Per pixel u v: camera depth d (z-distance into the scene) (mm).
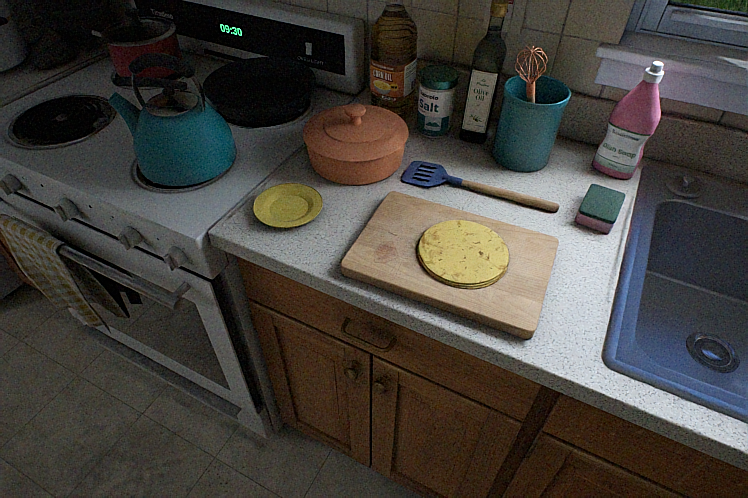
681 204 947
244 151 1070
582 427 781
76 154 1061
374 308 784
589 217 877
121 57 1228
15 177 1094
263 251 847
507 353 703
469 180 991
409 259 804
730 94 907
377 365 969
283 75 1278
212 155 952
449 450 1063
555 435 832
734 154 961
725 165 982
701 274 1012
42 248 1091
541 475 942
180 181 951
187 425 1567
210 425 1567
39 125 1181
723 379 880
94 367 1715
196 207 937
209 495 1418
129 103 956
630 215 916
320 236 874
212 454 1502
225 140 976
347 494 1421
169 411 1600
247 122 1200
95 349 1767
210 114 954
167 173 938
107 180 996
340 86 1247
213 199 954
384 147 945
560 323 740
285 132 1125
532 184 982
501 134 988
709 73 886
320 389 1182
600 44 953
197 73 1334
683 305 999
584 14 941
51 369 1709
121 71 1262
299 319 1000
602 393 659
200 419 1581
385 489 1431
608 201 895
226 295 1053
